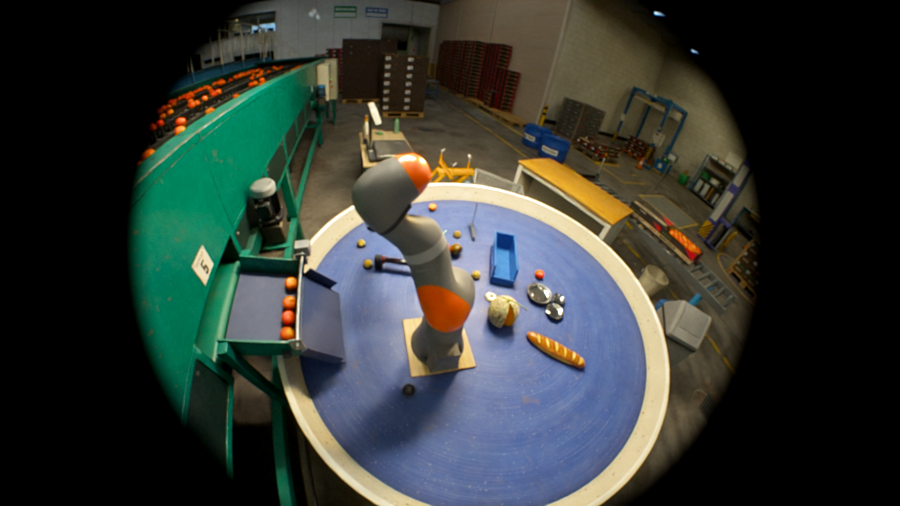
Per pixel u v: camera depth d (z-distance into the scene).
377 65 7.154
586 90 7.395
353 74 7.094
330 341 0.940
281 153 1.665
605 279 1.578
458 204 2.000
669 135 7.976
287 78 1.690
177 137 0.541
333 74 4.629
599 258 1.715
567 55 6.336
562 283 1.496
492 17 8.726
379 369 0.971
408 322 1.153
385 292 1.275
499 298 1.169
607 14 5.470
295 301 0.883
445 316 0.737
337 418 0.790
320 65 3.321
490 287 1.399
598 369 1.068
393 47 6.885
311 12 11.205
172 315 0.434
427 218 0.708
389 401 0.878
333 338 0.965
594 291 1.478
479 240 1.697
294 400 0.711
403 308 1.220
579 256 1.727
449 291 0.730
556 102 7.460
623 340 1.209
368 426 0.791
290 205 2.012
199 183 0.617
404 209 0.633
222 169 0.777
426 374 0.978
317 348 0.858
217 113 0.745
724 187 5.936
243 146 0.972
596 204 2.213
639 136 9.379
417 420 0.838
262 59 5.062
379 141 2.790
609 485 0.593
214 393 0.530
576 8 5.249
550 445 0.795
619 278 1.556
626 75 7.280
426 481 0.671
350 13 12.128
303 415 0.689
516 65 8.177
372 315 1.162
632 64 6.980
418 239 0.659
